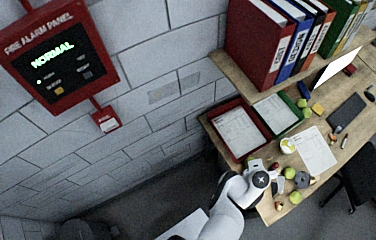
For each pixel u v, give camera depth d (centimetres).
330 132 118.4
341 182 161.3
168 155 154.8
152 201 175.8
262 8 53.9
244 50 71.7
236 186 78.5
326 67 98.3
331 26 70.4
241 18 63.3
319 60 83.0
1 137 58.7
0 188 78.1
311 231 155.7
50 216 135.8
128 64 69.5
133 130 104.6
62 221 157.2
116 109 85.1
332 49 77.7
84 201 145.5
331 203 165.0
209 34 77.1
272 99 129.5
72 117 74.1
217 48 87.2
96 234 133.3
